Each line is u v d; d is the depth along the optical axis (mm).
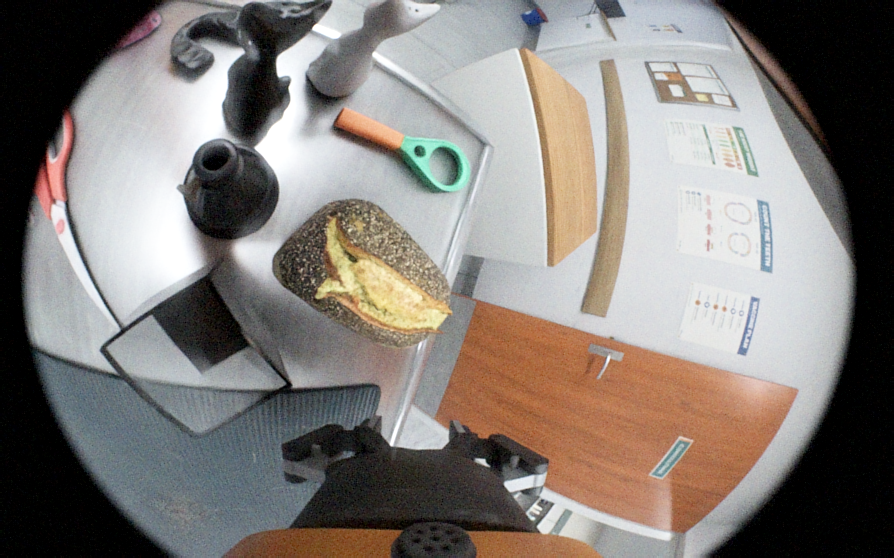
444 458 63
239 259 133
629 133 983
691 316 699
